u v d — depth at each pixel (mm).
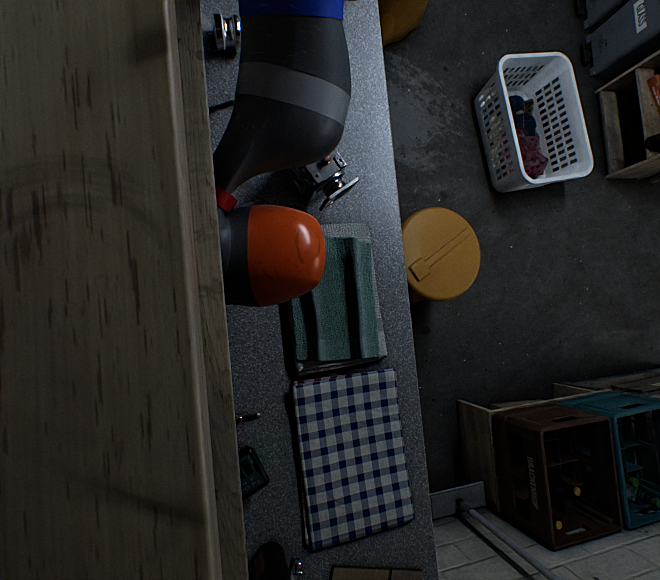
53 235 87
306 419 818
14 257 85
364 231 871
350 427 846
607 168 2244
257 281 468
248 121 436
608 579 1204
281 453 816
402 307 905
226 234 457
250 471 749
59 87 89
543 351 2065
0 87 86
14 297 84
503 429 1555
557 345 2090
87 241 88
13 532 82
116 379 88
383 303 894
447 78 2019
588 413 1497
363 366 873
